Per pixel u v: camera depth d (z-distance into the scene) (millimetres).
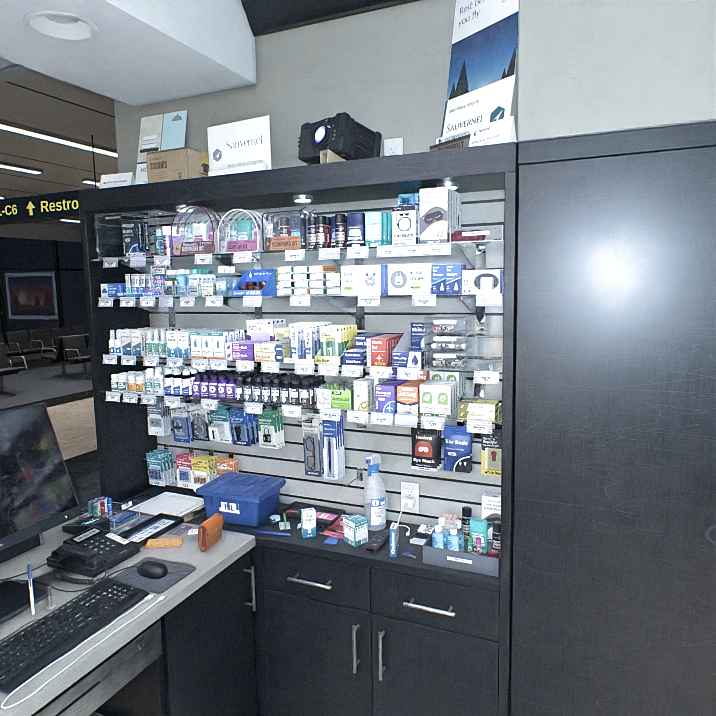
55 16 1706
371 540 2005
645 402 1526
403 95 2025
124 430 2466
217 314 2427
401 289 1790
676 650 1568
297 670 2096
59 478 1755
